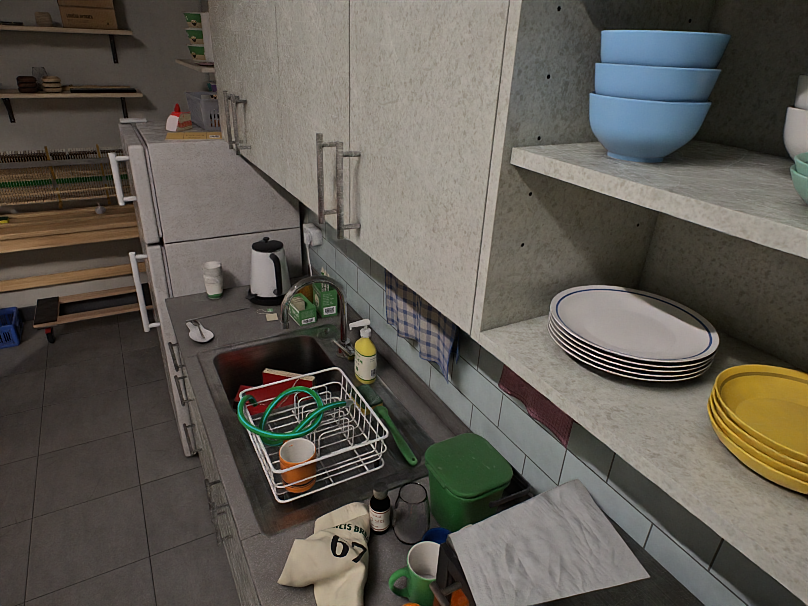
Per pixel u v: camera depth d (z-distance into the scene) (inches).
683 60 18.20
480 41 22.55
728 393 20.19
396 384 62.82
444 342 49.87
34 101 121.53
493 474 41.71
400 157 30.49
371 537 43.41
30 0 114.09
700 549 31.87
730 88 25.18
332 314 77.40
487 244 24.71
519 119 22.33
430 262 29.66
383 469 50.54
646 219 29.42
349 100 35.31
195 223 78.97
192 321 73.07
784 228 13.97
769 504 17.15
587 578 30.85
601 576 31.02
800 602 27.16
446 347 49.59
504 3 20.88
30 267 134.95
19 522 83.31
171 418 107.01
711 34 17.80
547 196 24.99
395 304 58.46
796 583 14.92
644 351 23.24
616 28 22.84
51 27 109.81
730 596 30.66
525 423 44.86
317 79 39.43
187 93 86.62
